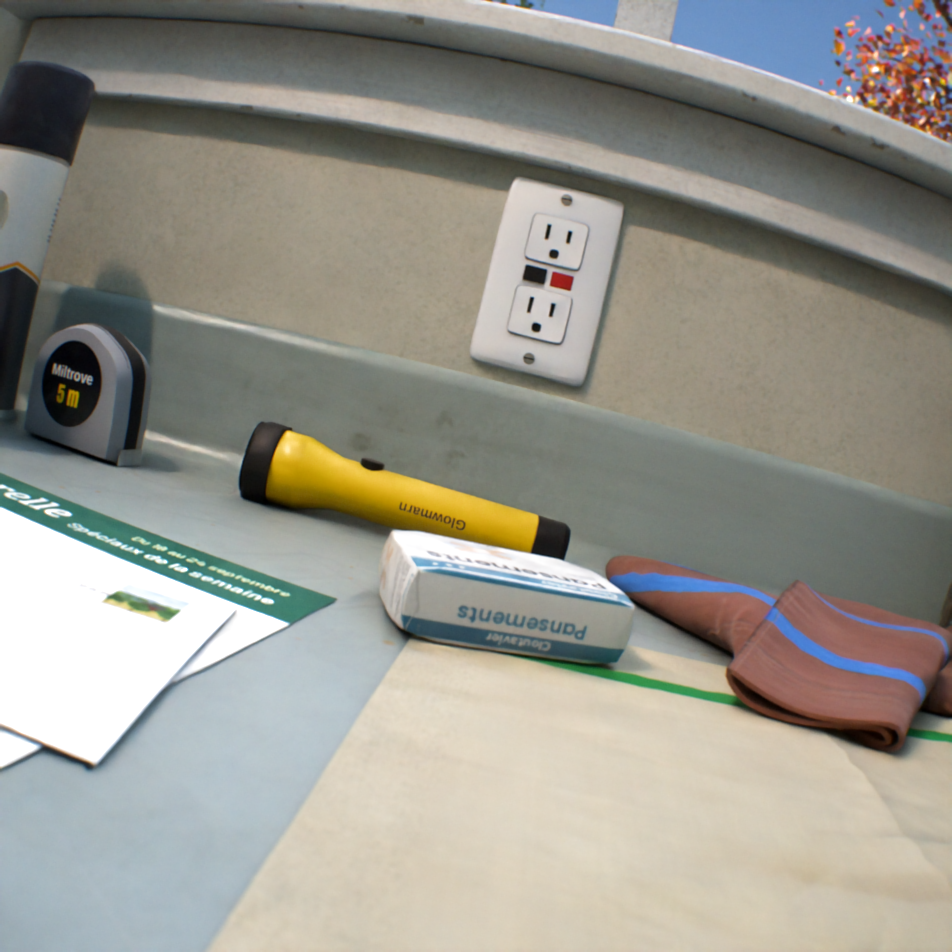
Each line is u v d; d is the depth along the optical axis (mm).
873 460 460
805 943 114
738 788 180
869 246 437
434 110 456
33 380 392
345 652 221
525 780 166
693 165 444
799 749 213
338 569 308
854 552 446
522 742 184
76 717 135
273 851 116
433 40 446
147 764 132
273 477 383
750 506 451
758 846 151
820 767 200
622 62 416
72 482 325
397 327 481
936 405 453
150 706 155
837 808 174
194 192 486
